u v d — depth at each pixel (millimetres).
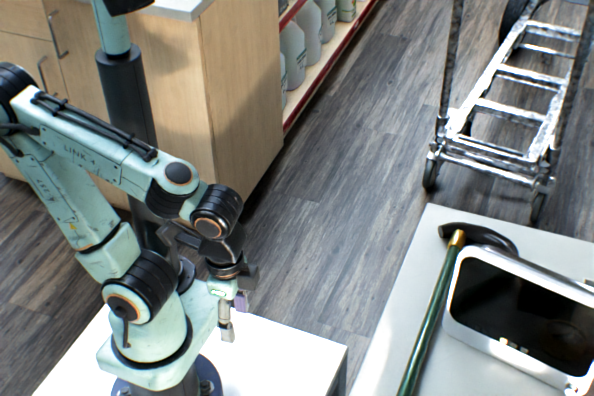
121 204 2457
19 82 804
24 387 2058
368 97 3092
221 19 1974
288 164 2770
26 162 842
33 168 844
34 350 2151
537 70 3224
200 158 2165
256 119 2385
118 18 806
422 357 1008
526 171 2430
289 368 1202
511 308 967
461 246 1164
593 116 2964
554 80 2682
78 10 1975
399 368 1021
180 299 1076
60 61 2128
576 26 3505
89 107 2208
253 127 2377
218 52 2005
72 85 2174
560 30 2944
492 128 2916
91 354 1229
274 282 2332
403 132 2906
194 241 874
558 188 2643
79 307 2269
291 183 2688
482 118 2967
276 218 2551
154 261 941
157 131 2161
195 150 2151
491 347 1023
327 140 2876
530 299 943
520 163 2358
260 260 2404
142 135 902
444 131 2479
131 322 954
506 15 3189
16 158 845
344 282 2327
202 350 1231
